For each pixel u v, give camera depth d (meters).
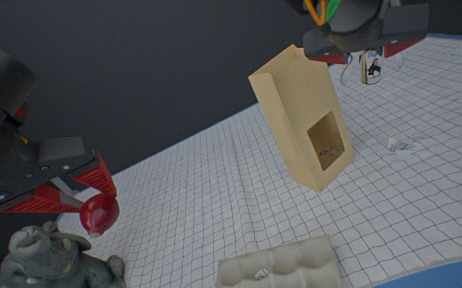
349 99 0.826
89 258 0.614
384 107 0.724
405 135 0.616
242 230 0.597
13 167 0.297
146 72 1.014
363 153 0.629
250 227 0.595
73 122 1.072
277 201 0.632
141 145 1.147
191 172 0.909
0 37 0.925
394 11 0.311
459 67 0.720
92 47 0.958
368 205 0.520
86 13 0.910
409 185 0.515
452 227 0.433
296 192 0.627
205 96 1.079
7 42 0.932
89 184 0.397
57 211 0.420
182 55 1.000
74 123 1.074
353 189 0.564
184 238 0.676
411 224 0.459
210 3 0.933
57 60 0.966
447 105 0.633
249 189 0.705
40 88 1.003
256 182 0.718
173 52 0.992
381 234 0.467
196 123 1.127
